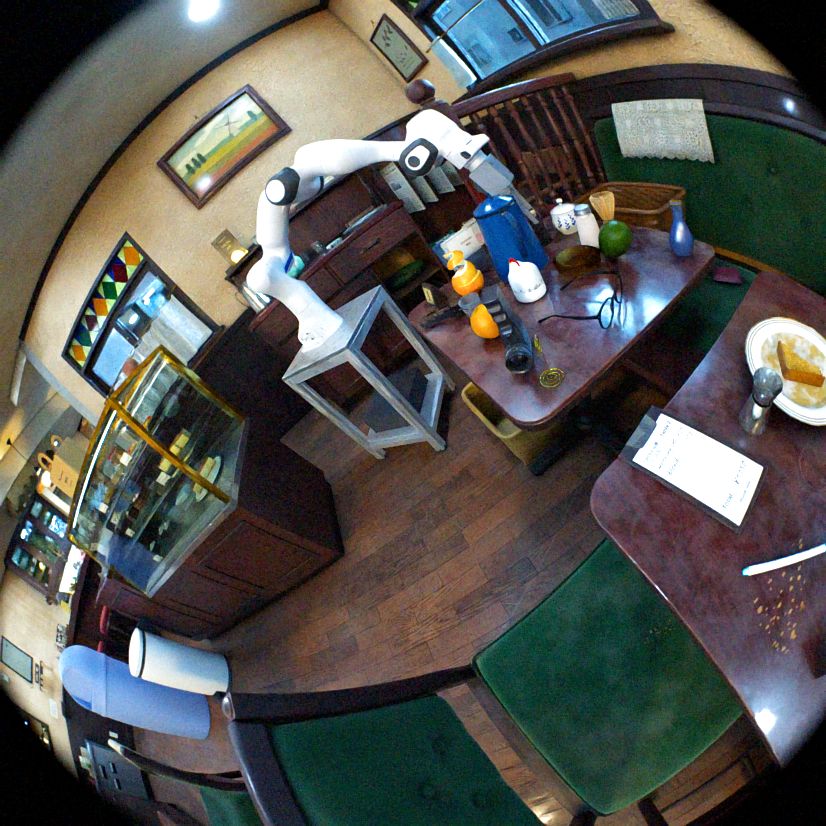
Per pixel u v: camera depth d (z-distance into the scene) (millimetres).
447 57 771
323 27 755
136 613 992
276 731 188
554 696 330
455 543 1054
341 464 1718
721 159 350
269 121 1135
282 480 1232
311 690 906
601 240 471
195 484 1058
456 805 153
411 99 549
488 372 528
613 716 254
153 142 846
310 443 2070
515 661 405
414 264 1893
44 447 1707
